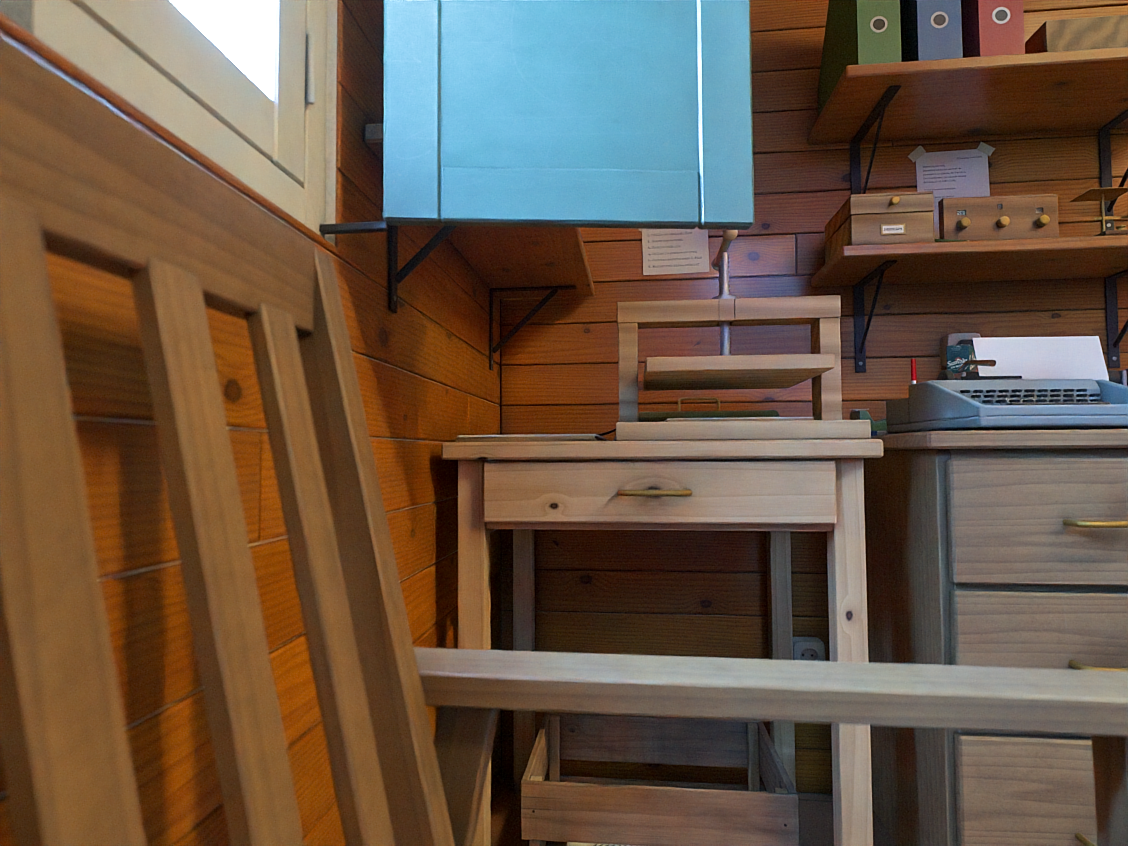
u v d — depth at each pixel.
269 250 0.396
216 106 0.549
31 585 0.205
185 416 0.295
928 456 0.993
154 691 0.449
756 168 1.583
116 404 0.419
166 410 0.292
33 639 0.202
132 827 0.222
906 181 1.543
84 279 0.395
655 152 0.737
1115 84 1.317
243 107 0.587
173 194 0.314
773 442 0.988
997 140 1.529
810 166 1.569
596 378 1.604
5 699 0.197
